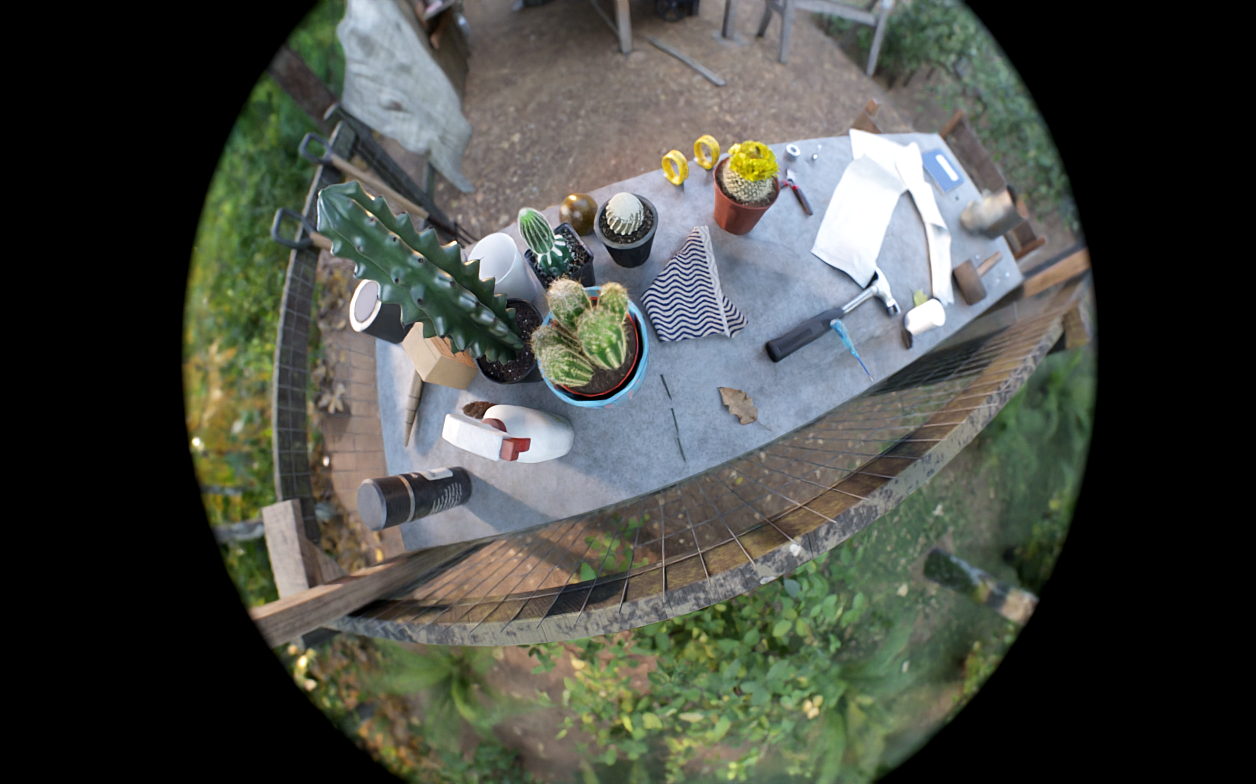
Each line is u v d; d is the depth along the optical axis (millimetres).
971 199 514
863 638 949
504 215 1599
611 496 431
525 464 449
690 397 457
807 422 435
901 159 542
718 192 436
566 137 1710
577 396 404
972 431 259
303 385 472
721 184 443
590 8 2292
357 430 1372
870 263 460
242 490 1022
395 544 1211
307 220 511
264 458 1124
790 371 454
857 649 939
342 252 140
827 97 1727
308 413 1524
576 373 286
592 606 278
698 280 491
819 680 733
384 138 2035
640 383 390
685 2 2050
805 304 477
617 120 1719
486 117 1871
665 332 468
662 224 527
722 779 432
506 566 1177
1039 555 610
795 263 495
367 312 424
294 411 429
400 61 934
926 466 262
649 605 267
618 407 461
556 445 372
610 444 449
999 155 1214
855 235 499
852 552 1077
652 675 473
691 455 438
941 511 1052
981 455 1079
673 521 1191
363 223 139
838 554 1084
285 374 422
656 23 2086
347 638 1115
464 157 1770
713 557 308
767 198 428
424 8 1169
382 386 498
